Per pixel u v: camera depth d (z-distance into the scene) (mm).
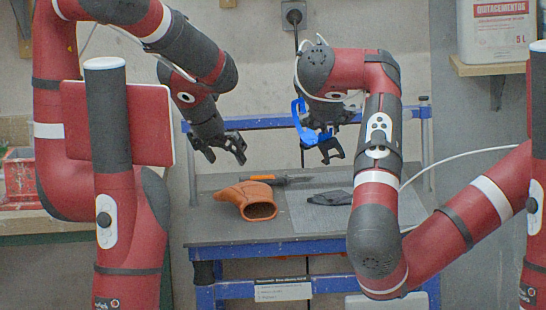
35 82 3127
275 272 4174
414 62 4029
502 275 4174
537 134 2884
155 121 2963
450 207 3073
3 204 3443
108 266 3018
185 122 3680
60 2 3057
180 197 4119
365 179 2956
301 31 4007
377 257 2888
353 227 2912
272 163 4096
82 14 3044
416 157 4094
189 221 3622
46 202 3153
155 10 3067
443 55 4020
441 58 4022
